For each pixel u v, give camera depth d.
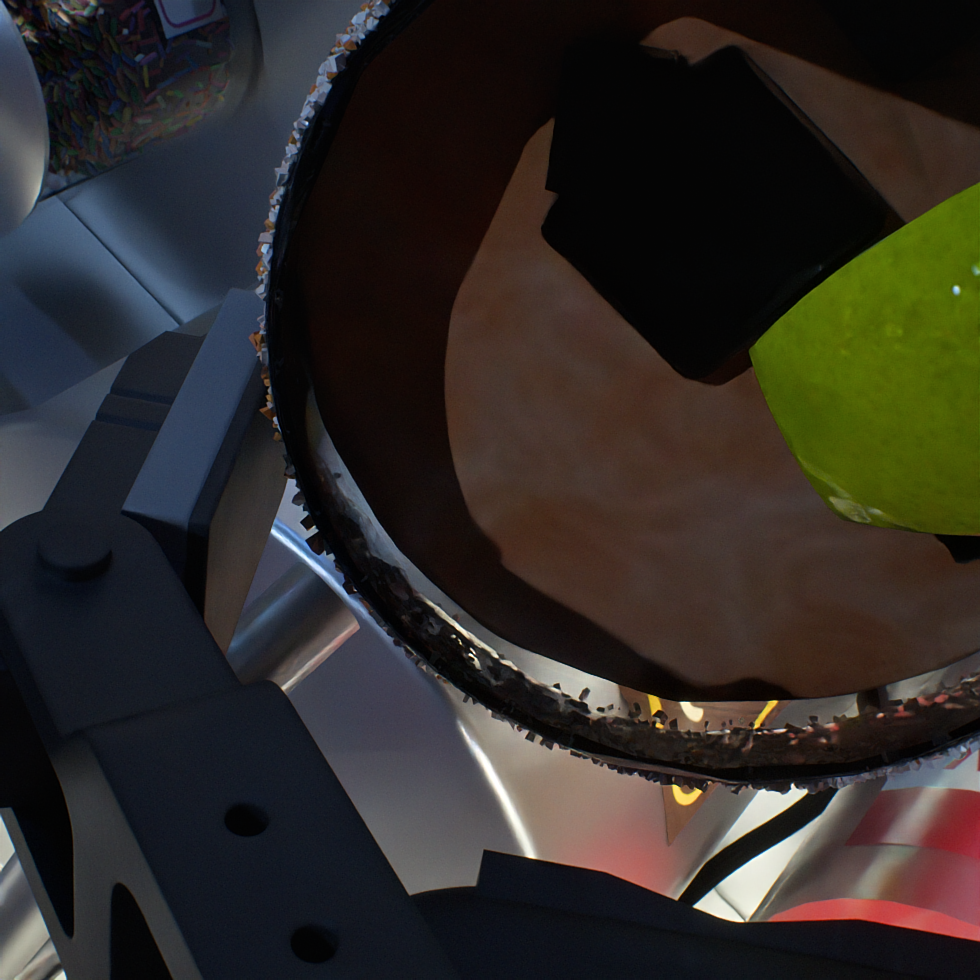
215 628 0.131
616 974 0.092
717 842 0.332
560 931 0.094
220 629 0.134
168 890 0.085
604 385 0.140
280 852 0.088
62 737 0.099
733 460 0.141
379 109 0.134
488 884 0.098
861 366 0.116
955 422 0.113
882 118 0.129
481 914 0.095
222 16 0.467
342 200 0.137
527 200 0.135
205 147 0.517
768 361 0.124
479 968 0.091
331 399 0.144
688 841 0.307
